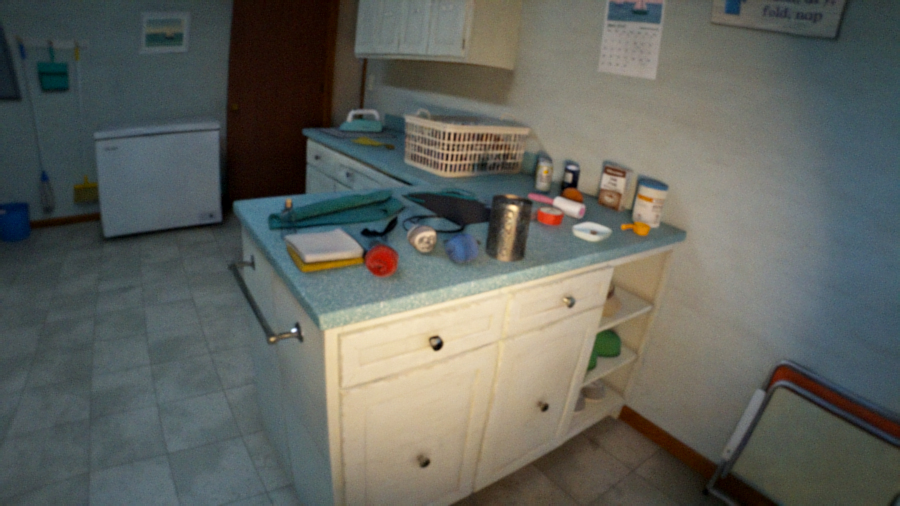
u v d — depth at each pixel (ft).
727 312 4.974
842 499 3.664
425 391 3.477
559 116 6.662
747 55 4.282
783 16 3.807
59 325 6.458
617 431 6.137
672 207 5.427
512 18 6.836
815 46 3.656
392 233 4.043
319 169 9.122
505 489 5.051
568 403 4.944
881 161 3.368
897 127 3.230
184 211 11.023
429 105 9.246
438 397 3.573
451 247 3.524
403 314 3.132
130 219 10.159
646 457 5.645
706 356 5.250
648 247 4.730
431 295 3.107
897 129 3.232
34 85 9.014
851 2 3.337
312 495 3.984
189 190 10.925
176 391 5.736
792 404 4.176
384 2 8.207
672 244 5.276
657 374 5.869
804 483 3.958
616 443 5.900
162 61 10.881
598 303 4.515
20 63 8.708
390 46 8.180
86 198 10.667
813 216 4.001
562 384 4.699
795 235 4.196
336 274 3.164
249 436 5.275
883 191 3.389
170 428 5.069
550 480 5.225
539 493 5.020
